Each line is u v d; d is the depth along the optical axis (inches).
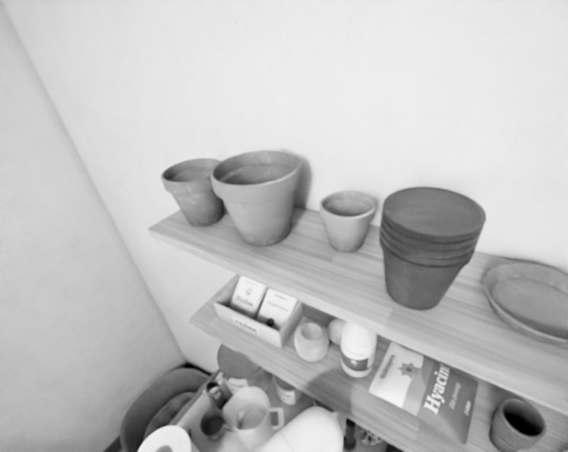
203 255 21.31
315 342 24.61
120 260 54.61
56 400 51.28
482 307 15.22
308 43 17.62
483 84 14.19
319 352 24.82
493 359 12.94
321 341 24.76
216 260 20.65
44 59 35.09
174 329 67.49
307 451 16.81
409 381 21.49
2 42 34.48
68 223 45.69
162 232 23.59
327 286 17.34
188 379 71.72
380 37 15.46
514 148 14.89
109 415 61.53
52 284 46.03
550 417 20.97
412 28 14.52
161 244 45.55
